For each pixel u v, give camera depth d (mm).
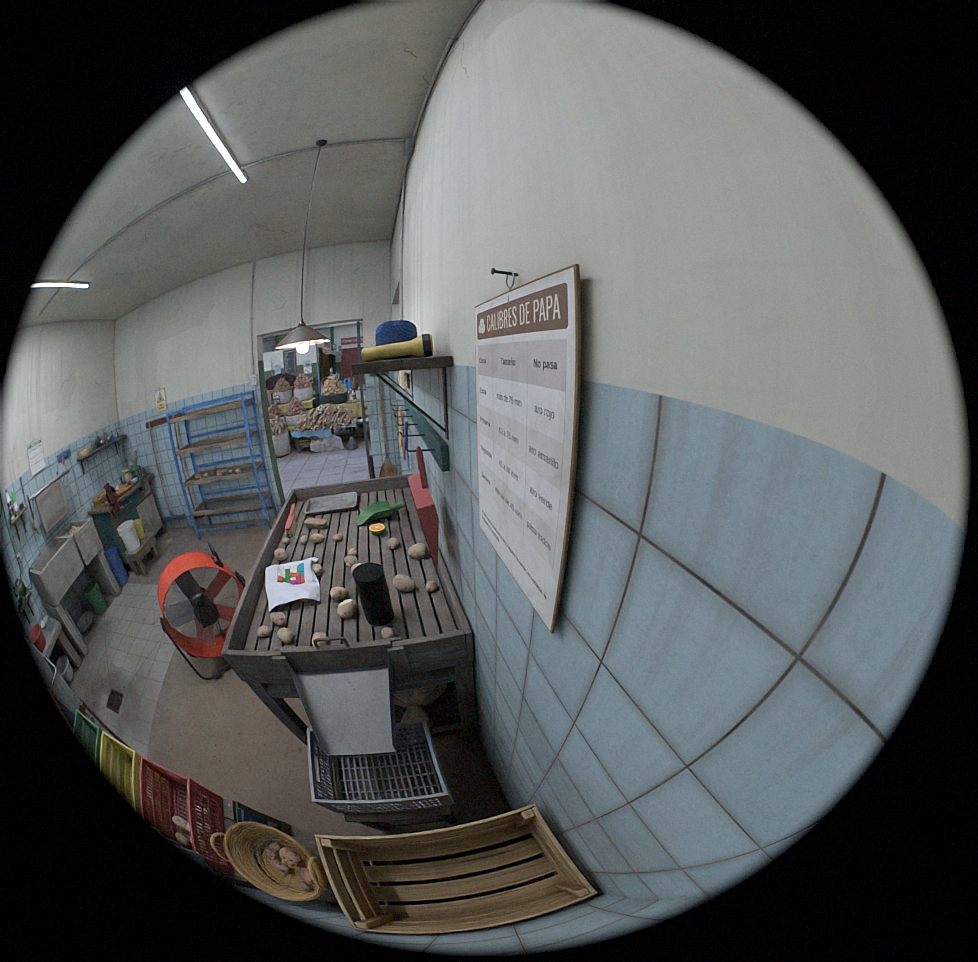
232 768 670
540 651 411
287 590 1020
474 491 645
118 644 947
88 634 746
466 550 790
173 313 2080
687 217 116
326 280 2691
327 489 1899
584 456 275
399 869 280
